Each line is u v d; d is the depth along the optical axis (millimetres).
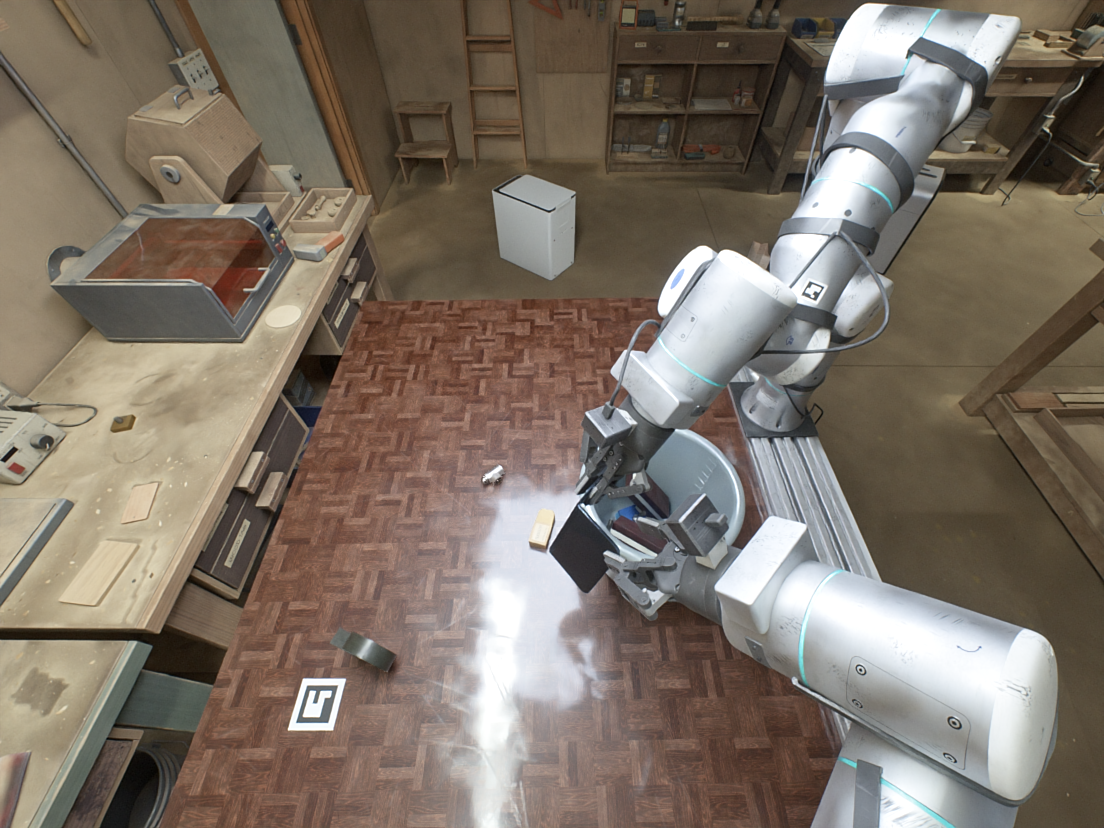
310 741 798
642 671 863
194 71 1653
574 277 2895
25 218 1174
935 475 2009
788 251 574
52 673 789
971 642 278
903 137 525
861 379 2358
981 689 262
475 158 3743
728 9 3146
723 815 737
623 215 3355
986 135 3564
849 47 582
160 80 1563
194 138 1328
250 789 758
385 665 817
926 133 526
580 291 2808
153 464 1047
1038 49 2962
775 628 360
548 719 817
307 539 1024
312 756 785
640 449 571
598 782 763
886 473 2015
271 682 853
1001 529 1854
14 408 1099
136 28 1475
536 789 757
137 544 923
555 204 2535
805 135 3311
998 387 2048
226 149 1424
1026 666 259
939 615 301
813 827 345
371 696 839
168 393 1179
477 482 1112
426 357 1374
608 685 849
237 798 751
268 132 2886
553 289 2821
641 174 3748
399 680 854
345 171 3108
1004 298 2758
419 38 3283
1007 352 2476
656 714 821
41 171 1209
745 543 1016
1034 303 2729
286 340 1299
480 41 3294
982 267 2951
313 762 780
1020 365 1950
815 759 781
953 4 3118
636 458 590
